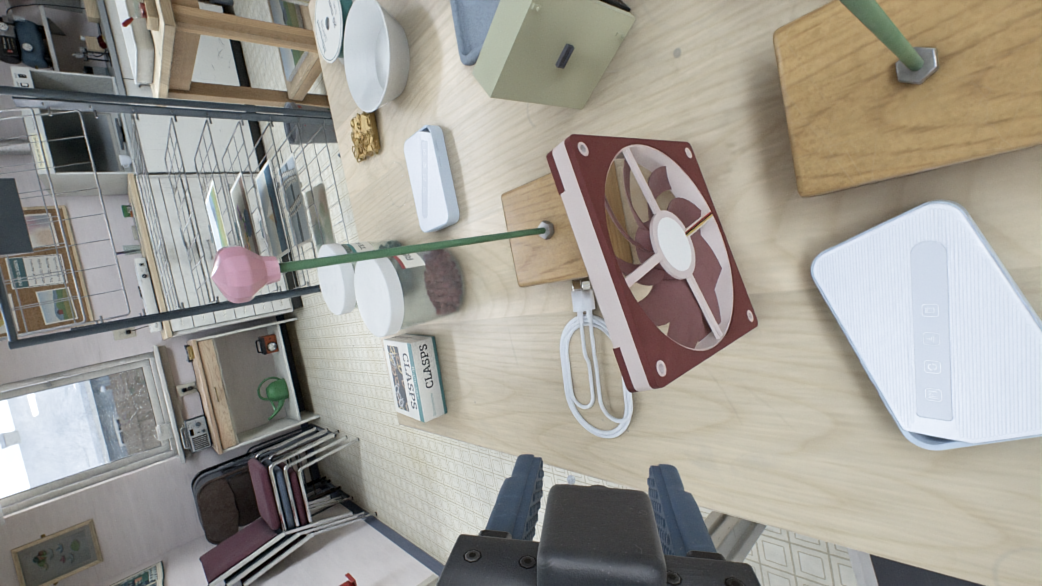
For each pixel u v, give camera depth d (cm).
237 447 364.5
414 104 50.9
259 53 314.9
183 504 338.6
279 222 190.8
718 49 26.3
